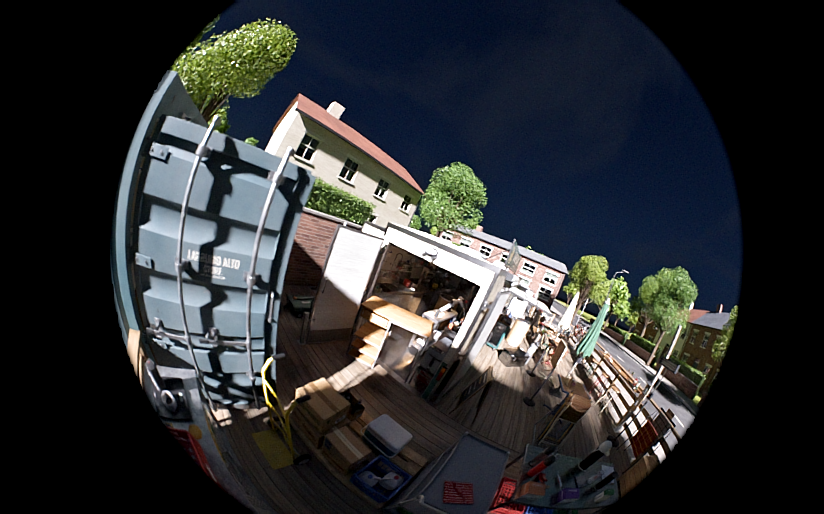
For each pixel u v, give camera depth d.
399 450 1.108
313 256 3.993
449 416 2.030
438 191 13.599
